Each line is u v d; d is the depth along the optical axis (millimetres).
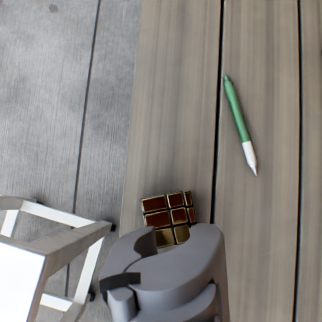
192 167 420
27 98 1282
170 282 175
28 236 1213
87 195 1250
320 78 451
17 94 1281
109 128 1290
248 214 418
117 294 169
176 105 430
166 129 424
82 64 1317
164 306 170
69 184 1250
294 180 428
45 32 1324
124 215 406
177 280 176
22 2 1335
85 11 1349
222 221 414
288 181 427
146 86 430
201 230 248
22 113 1273
